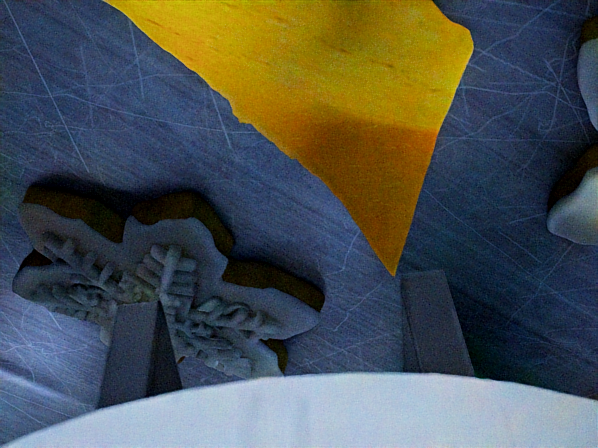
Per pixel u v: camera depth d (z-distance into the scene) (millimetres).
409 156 158
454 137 160
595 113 135
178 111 173
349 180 160
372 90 150
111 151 190
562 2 131
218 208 198
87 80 173
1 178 210
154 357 78
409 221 159
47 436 54
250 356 236
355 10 137
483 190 170
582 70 130
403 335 85
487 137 158
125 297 216
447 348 73
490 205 173
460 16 137
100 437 51
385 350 233
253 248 208
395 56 142
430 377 54
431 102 150
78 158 195
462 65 144
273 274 210
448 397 51
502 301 200
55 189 207
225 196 193
